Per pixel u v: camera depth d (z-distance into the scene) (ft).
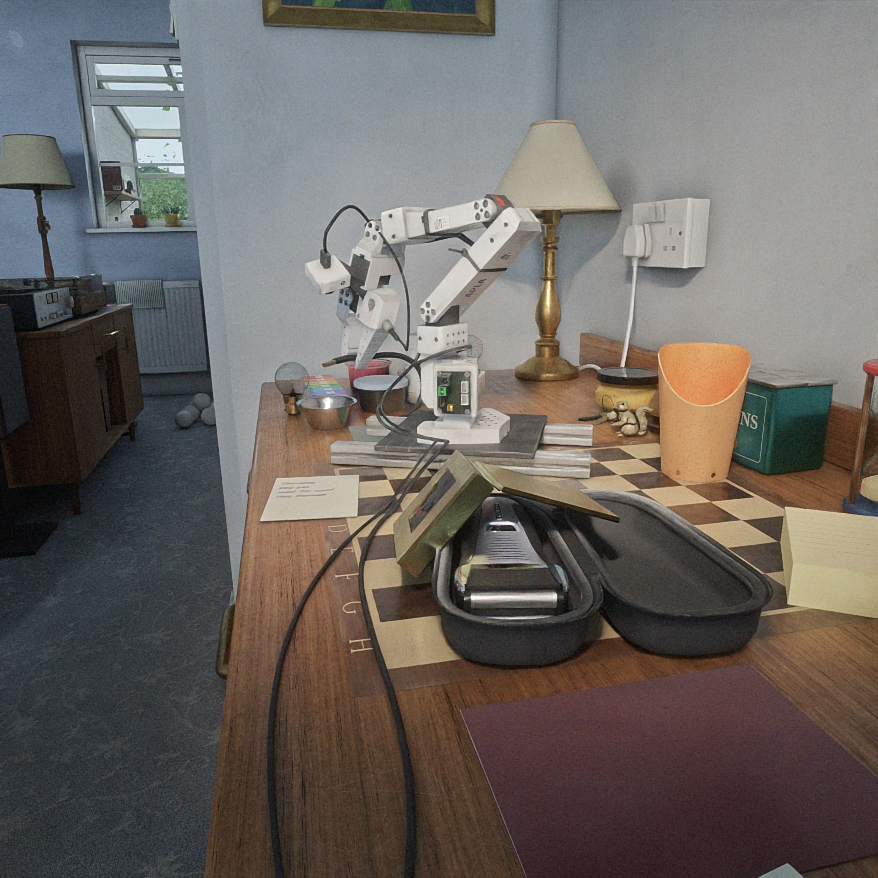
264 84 4.097
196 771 4.353
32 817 3.997
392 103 4.274
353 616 1.409
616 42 3.641
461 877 0.820
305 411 2.811
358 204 4.386
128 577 6.966
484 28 4.226
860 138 2.169
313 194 4.314
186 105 4.144
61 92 13.824
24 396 7.738
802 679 1.180
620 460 2.389
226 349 4.452
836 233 2.296
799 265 2.474
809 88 2.359
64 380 7.983
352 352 2.697
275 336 4.487
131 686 5.215
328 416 2.795
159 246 14.950
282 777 0.982
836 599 1.386
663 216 3.124
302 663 1.253
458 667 1.233
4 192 14.062
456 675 1.210
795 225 2.478
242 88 4.077
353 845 0.867
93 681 5.280
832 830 0.870
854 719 1.078
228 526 4.867
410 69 4.245
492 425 2.326
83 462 8.406
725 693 1.144
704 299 3.054
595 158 3.984
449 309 2.388
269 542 1.771
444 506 1.445
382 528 1.846
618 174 3.732
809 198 2.401
